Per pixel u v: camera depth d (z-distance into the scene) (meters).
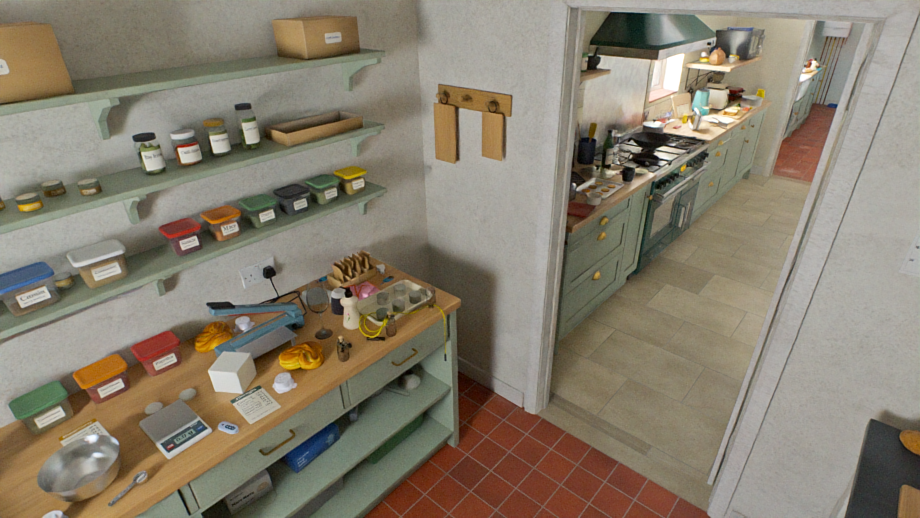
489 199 2.416
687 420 2.747
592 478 2.436
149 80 1.399
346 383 1.841
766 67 5.656
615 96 4.000
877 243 1.465
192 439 1.490
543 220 2.229
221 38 1.691
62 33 1.375
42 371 1.602
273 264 2.122
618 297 3.809
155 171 1.546
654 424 2.726
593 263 3.229
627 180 3.297
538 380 2.683
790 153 6.862
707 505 2.301
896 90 1.308
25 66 1.163
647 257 3.959
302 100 1.991
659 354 3.231
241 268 2.025
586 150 3.612
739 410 2.149
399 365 1.970
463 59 2.200
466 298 2.816
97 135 1.514
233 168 1.645
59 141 1.448
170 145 1.680
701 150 4.121
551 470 2.479
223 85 1.746
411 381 2.385
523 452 2.575
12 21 1.290
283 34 1.727
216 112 1.758
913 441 1.418
